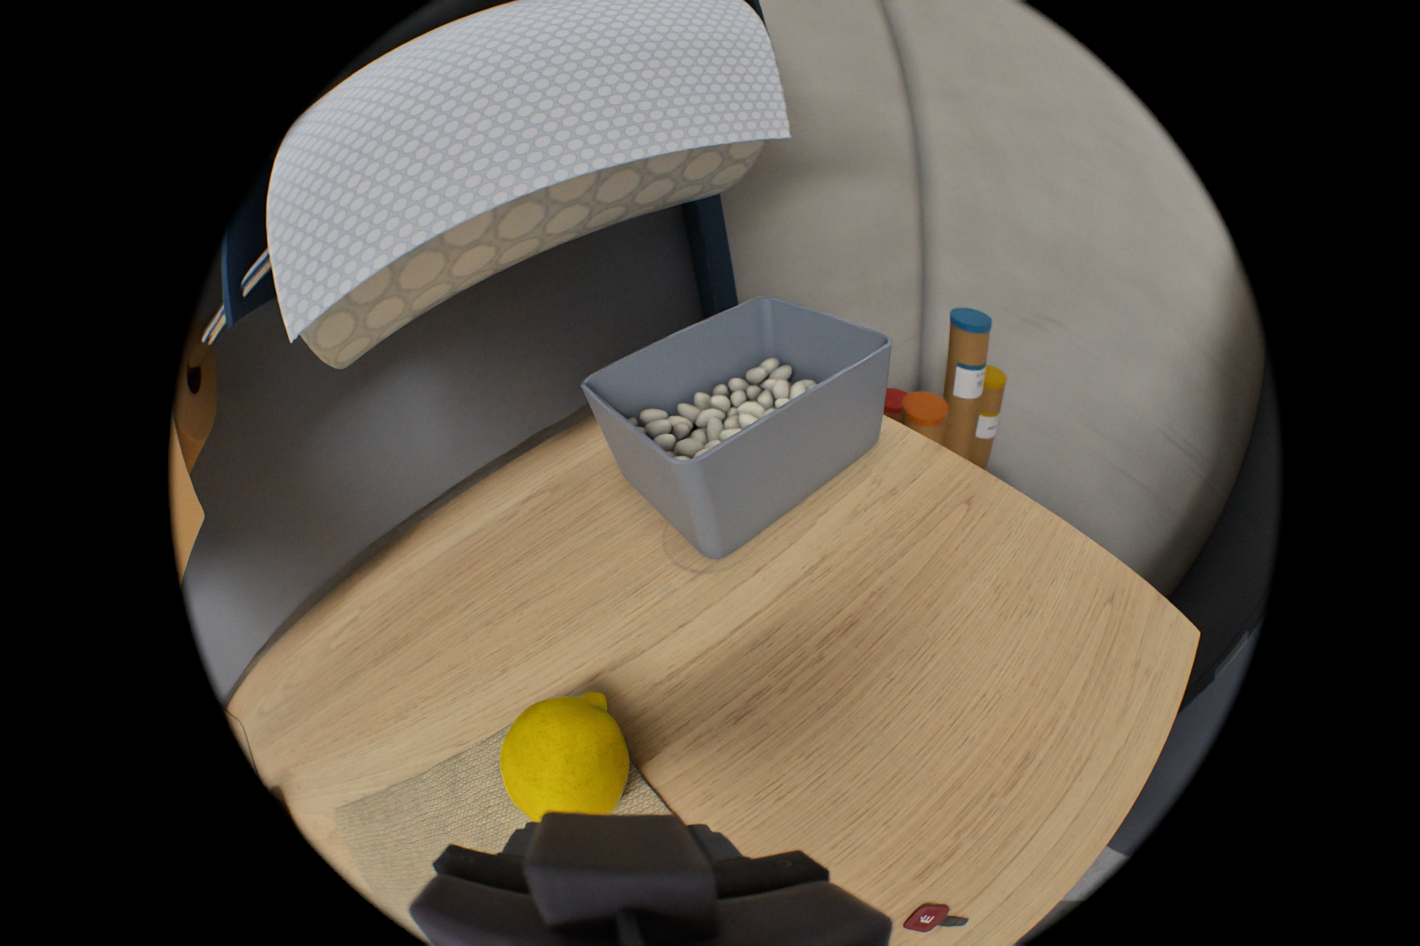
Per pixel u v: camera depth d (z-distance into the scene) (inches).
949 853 6.22
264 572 11.16
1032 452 33.69
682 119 7.06
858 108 21.39
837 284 28.33
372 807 7.02
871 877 6.34
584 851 2.07
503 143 5.36
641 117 6.58
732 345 18.55
